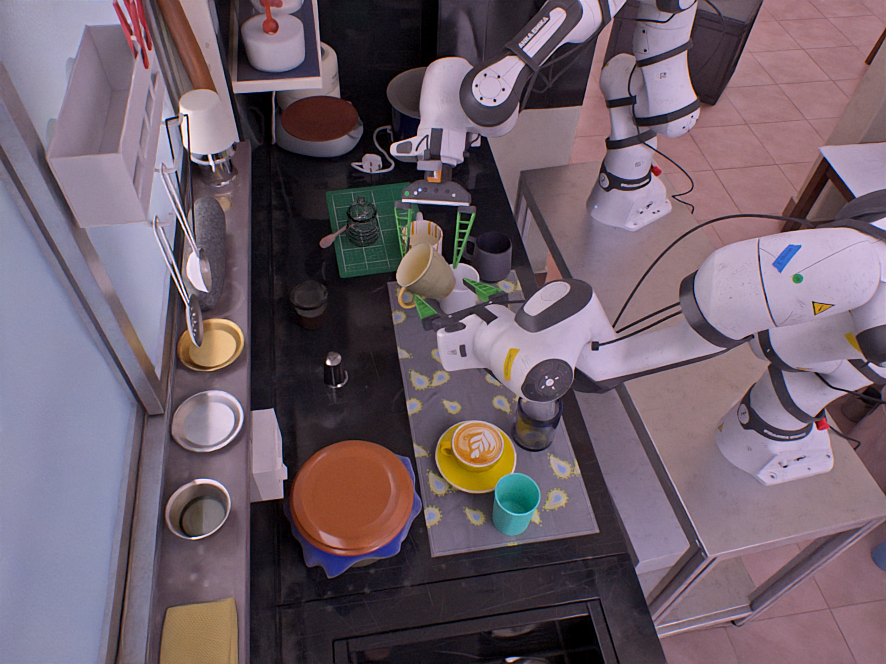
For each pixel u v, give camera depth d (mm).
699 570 1297
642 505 1810
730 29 3123
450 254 1626
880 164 2109
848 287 747
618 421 1968
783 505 1300
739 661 1812
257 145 1576
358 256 1609
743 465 1337
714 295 816
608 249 1716
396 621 1107
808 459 1334
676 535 1761
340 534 1051
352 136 1816
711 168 3100
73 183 646
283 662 1065
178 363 1009
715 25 3145
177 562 828
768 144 3222
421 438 1315
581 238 1738
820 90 3519
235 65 1280
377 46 1896
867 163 2111
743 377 1482
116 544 790
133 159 669
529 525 1212
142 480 878
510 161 2119
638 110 1523
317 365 1416
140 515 849
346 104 1588
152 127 756
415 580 1149
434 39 1813
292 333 1467
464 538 1195
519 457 1295
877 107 2363
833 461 1361
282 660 1067
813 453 1315
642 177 1675
